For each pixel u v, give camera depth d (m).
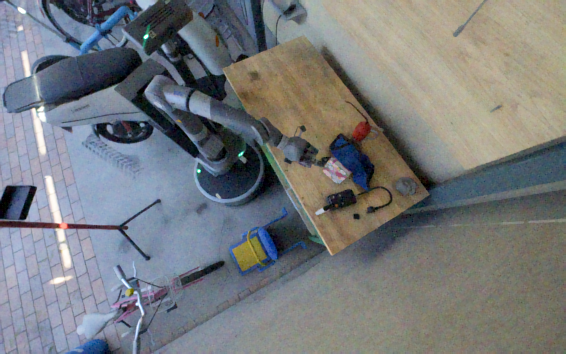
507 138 0.541
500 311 0.301
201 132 0.874
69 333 1.420
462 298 0.369
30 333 1.417
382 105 0.966
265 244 1.404
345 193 0.793
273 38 1.711
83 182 1.748
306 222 1.456
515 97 0.483
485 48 0.489
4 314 1.450
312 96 0.978
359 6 0.759
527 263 0.356
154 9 0.543
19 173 1.773
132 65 1.163
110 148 1.841
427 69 0.649
